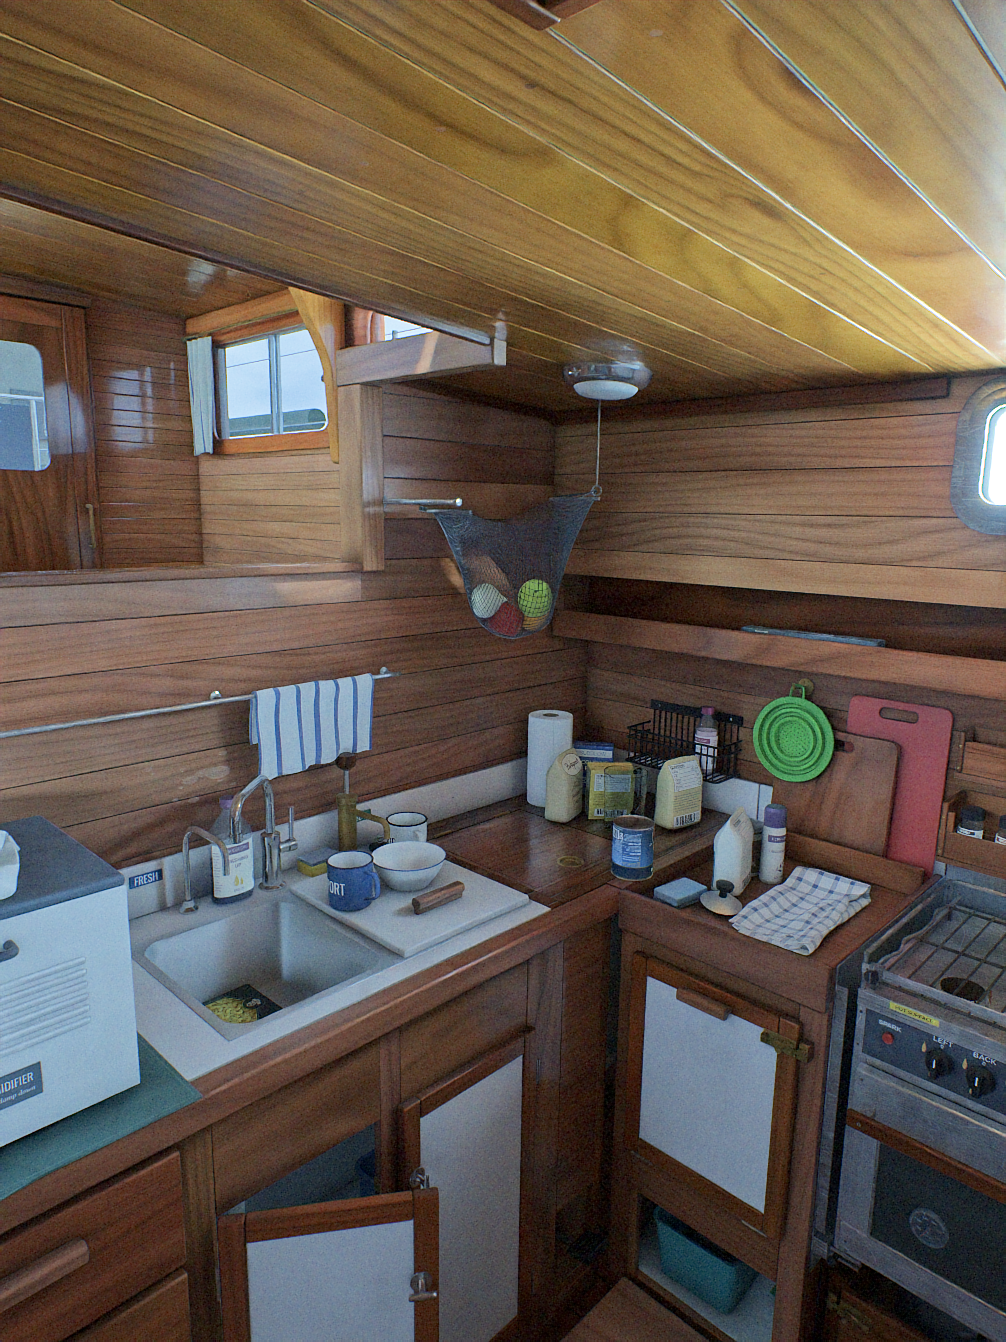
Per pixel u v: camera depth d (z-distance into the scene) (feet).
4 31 2.192
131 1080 3.642
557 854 6.346
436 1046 4.809
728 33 2.005
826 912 5.589
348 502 6.120
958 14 1.891
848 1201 4.920
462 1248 5.146
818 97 2.248
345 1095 4.375
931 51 2.024
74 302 11.083
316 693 5.817
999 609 5.665
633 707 7.856
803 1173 5.101
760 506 6.175
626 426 6.883
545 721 7.207
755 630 6.598
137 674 5.099
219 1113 3.749
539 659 7.662
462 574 6.219
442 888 5.374
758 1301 5.970
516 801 7.492
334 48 2.172
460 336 4.825
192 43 2.191
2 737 4.486
